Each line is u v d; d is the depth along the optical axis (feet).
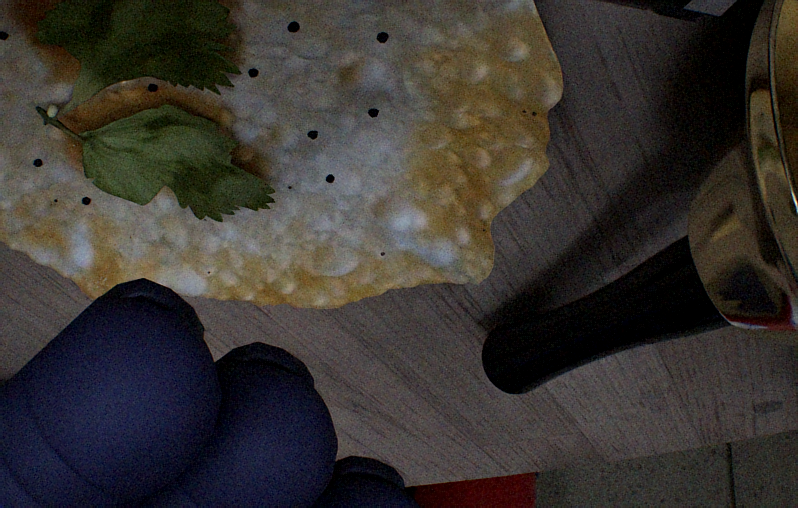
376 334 0.868
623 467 3.993
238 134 0.609
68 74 0.559
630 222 0.695
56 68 0.554
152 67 0.546
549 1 0.511
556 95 0.505
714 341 0.859
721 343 0.862
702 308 0.557
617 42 0.535
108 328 0.210
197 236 0.706
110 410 0.202
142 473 0.210
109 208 0.680
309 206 0.674
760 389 0.955
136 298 0.230
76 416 0.202
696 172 0.638
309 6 0.507
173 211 0.686
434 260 0.677
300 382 0.267
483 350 0.814
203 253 0.720
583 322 0.681
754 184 0.415
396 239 0.675
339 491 0.284
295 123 0.602
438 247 0.665
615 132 0.606
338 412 1.038
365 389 0.979
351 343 0.887
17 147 0.617
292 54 0.546
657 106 0.581
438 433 1.081
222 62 0.531
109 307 0.217
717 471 3.782
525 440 1.093
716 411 1.009
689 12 0.285
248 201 0.646
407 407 1.016
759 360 0.894
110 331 0.209
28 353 0.957
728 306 0.500
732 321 0.511
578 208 0.683
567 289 0.784
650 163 0.632
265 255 0.717
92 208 0.683
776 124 0.364
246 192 0.639
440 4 0.490
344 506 0.277
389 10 0.504
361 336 0.873
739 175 0.448
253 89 0.575
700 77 0.555
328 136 0.609
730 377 0.929
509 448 1.118
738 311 0.493
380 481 0.294
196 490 0.247
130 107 0.592
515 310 0.818
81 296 0.835
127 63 0.540
